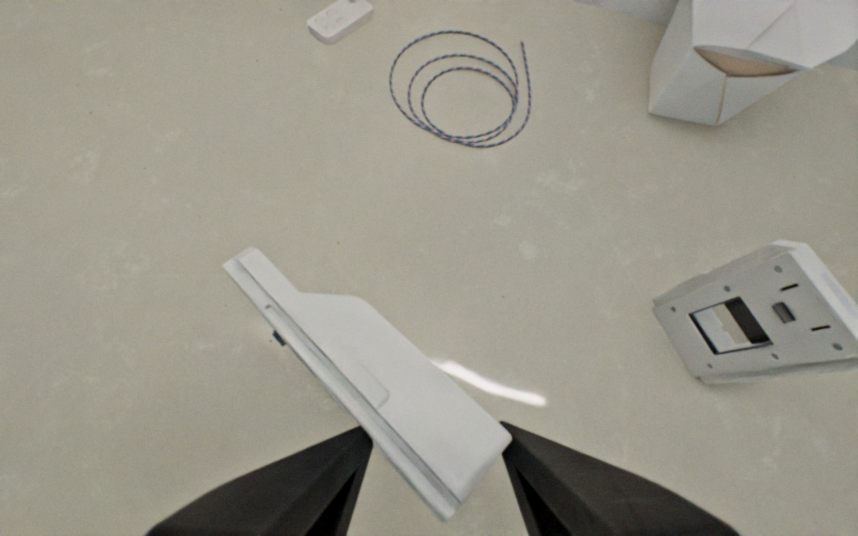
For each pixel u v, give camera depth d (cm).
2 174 35.0
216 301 31.6
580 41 45.1
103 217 33.9
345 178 36.6
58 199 34.3
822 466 29.3
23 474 26.5
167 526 6.4
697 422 30.0
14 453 27.0
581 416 29.8
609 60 44.2
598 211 36.7
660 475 28.5
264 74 40.9
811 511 28.1
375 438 11.8
